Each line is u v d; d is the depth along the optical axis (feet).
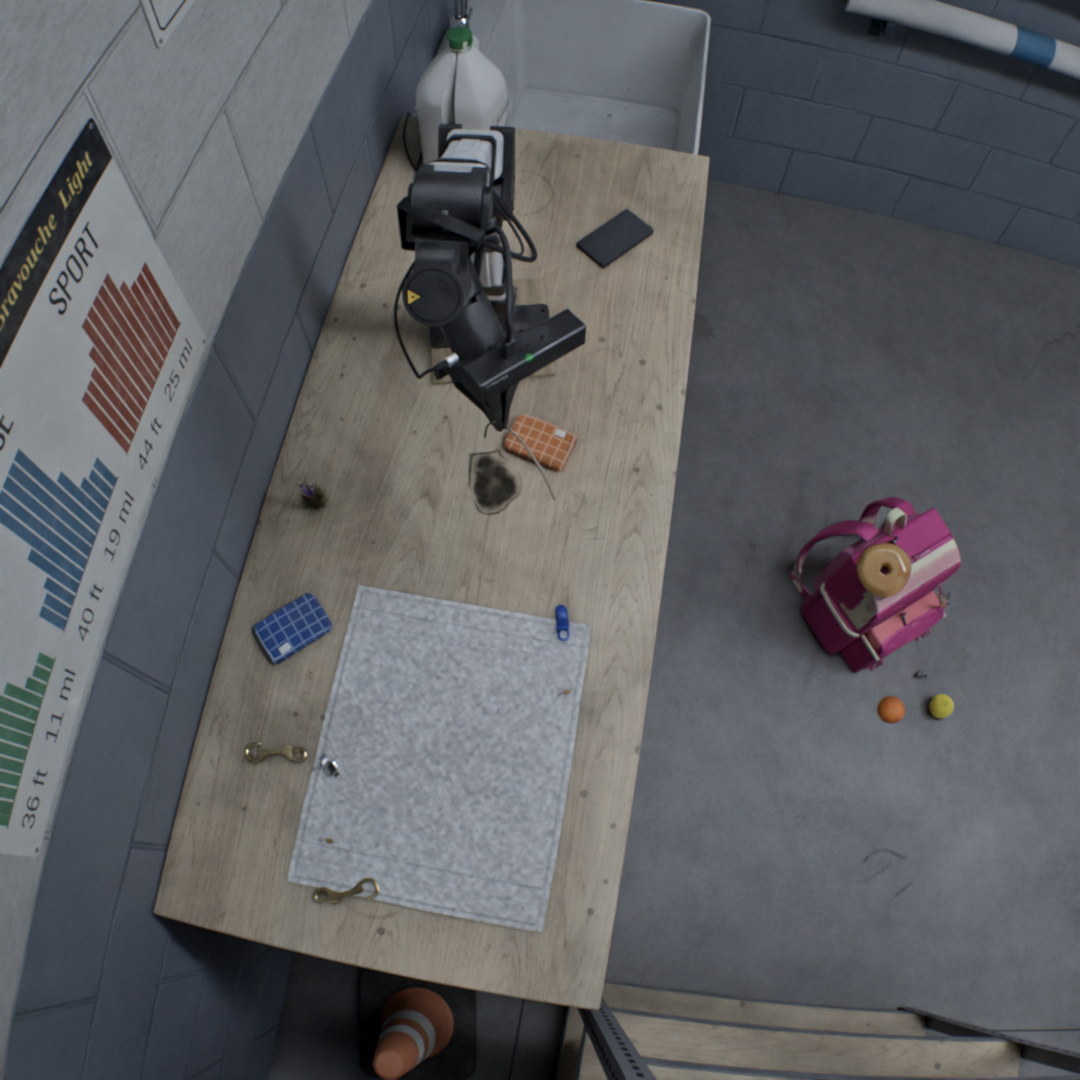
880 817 6.521
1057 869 6.348
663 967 6.088
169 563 3.269
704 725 6.779
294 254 3.976
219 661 3.886
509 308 2.379
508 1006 5.961
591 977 3.426
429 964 3.430
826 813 6.532
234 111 3.008
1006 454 7.778
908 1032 5.602
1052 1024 5.862
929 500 7.567
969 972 6.052
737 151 8.470
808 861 6.392
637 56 6.428
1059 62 6.083
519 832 3.634
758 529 7.414
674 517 7.435
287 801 3.664
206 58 2.685
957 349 8.211
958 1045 4.360
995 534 7.461
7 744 2.281
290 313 4.090
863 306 8.357
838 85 7.395
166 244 2.765
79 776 2.756
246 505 3.990
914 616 6.422
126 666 3.025
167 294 2.830
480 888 3.542
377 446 4.313
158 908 3.464
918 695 6.896
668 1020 4.439
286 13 3.204
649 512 4.215
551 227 4.868
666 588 7.195
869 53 6.965
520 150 5.103
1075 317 8.465
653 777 6.620
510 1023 5.914
